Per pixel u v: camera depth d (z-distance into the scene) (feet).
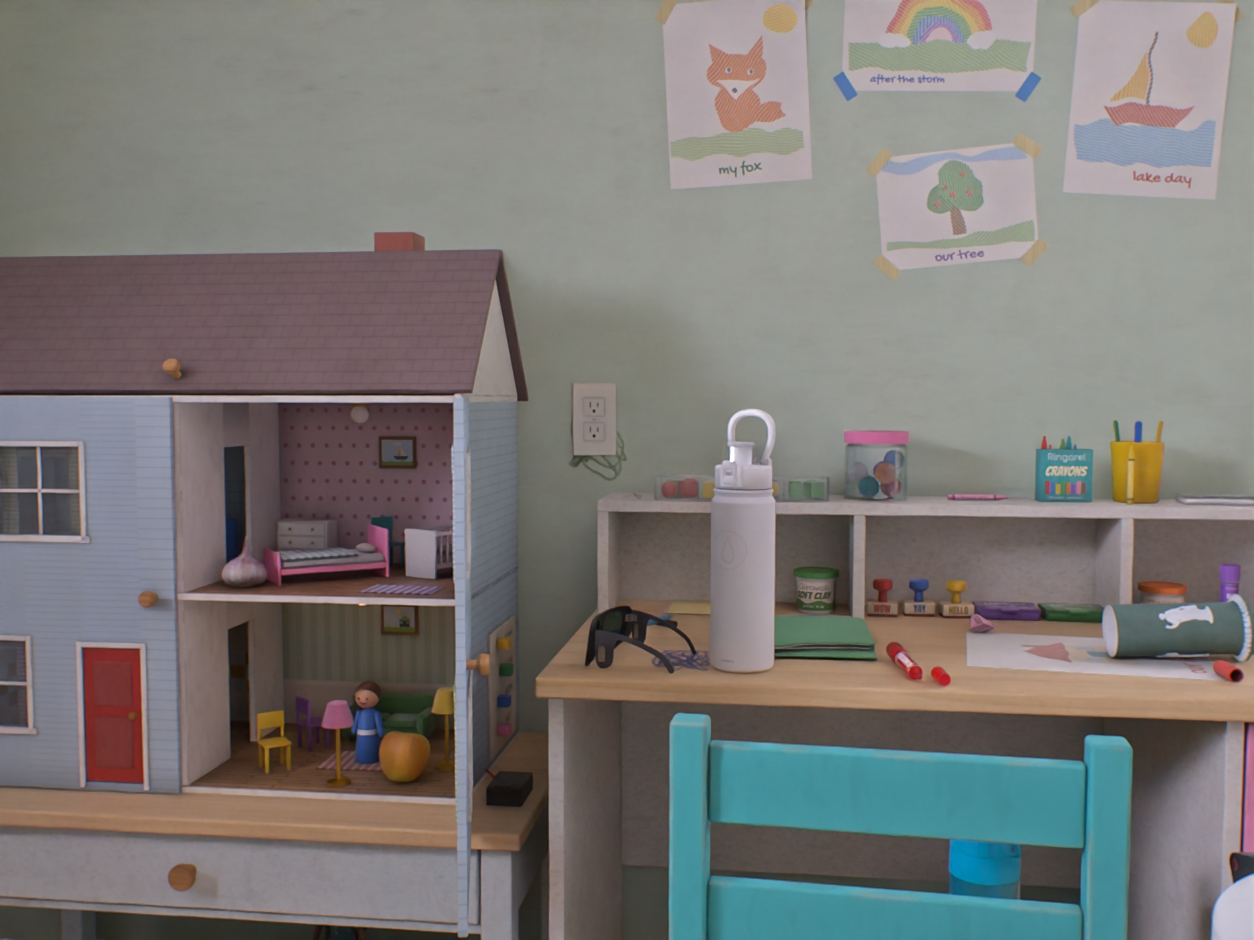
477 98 6.218
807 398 6.099
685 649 4.954
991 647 4.984
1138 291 5.859
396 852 4.996
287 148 6.367
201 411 5.458
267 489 6.163
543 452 6.295
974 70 5.889
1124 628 4.691
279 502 6.312
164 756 5.323
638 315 6.183
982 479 6.013
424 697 6.139
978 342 5.973
